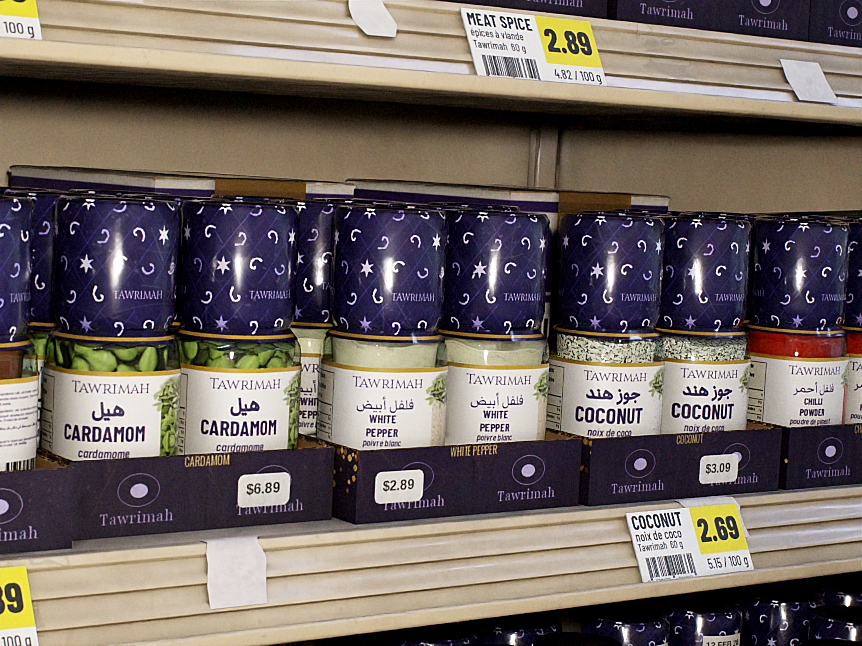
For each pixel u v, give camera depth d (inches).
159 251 25.56
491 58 26.55
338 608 25.99
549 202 37.61
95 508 25.07
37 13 22.65
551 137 50.14
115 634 24.04
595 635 34.98
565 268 30.17
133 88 43.46
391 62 25.62
